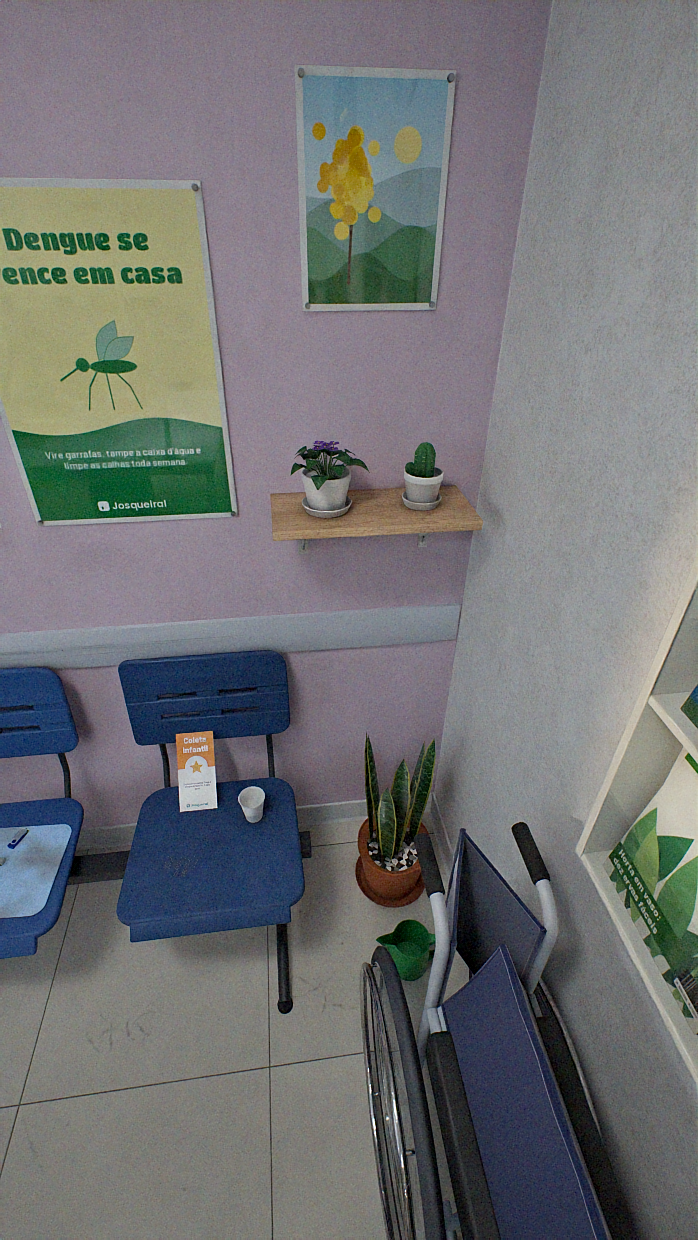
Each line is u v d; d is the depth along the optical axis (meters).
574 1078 0.847
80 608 1.403
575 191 0.863
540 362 1.011
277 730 1.592
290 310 1.088
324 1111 1.354
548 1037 0.889
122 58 0.865
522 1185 0.705
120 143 0.920
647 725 0.660
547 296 0.970
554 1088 0.694
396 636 1.565
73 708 1.581
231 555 1.372
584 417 0.882
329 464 1.167
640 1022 0.844
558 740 1.042
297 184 0.980
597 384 0.841
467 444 1.287
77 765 1.709
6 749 1.507
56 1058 1.437
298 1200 1.230
